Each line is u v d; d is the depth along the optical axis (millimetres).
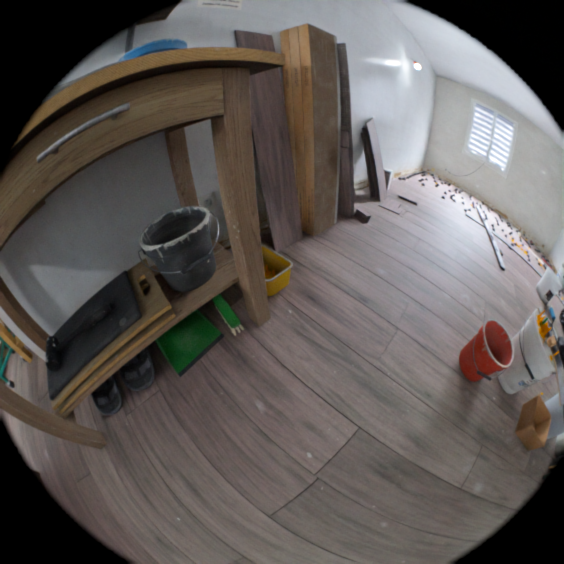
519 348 416
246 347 685
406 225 1282
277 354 671
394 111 1298
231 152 297
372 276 918
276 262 875
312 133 701
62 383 245
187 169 545
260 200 1016
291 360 657
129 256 639
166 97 142
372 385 589
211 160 678
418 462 385
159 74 103
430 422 472
